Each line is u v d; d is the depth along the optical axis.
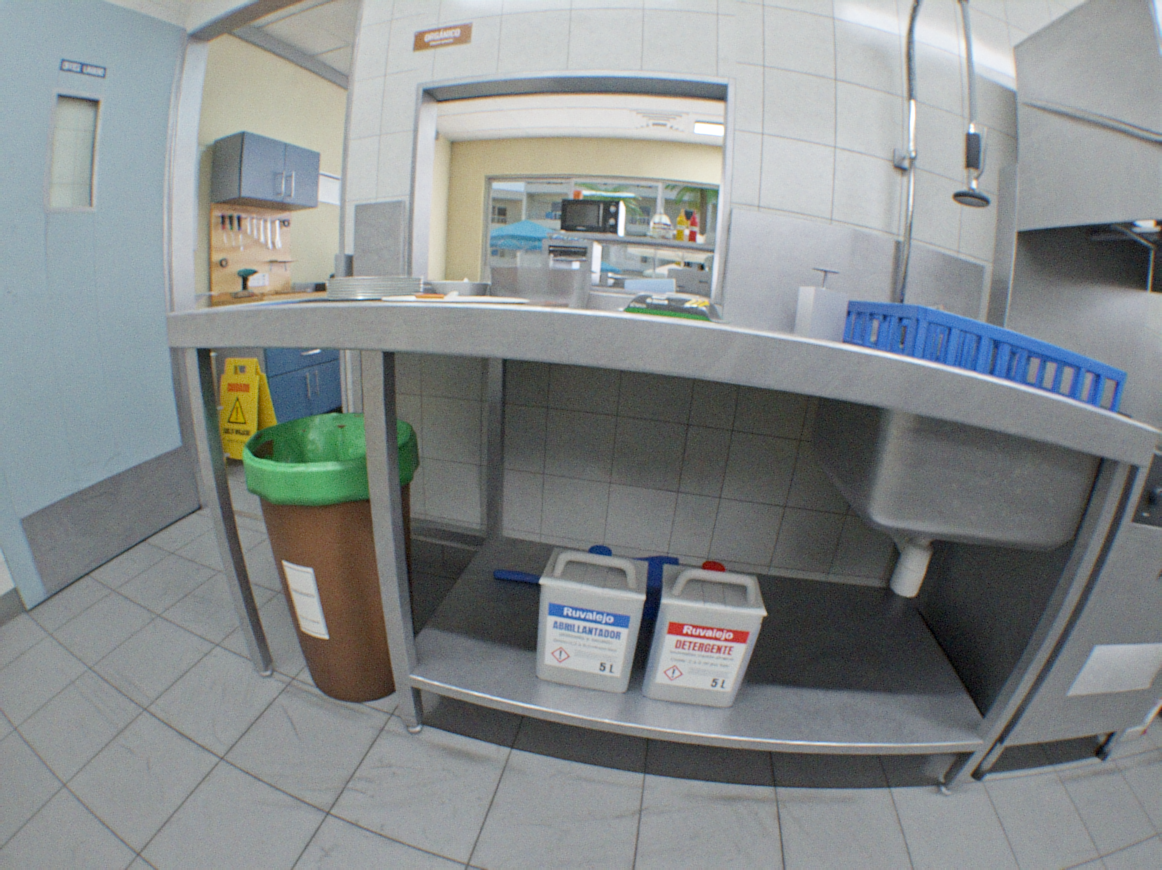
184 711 0.914
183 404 1.718
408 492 1.030
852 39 0.841
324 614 0.943
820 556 1.350
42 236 0.931
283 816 0.737
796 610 1.183
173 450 1.702
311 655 1.012
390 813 0.796
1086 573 0.536
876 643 1.036
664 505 1.409
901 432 0.622
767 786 0.880
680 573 0.905
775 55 0.918
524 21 1.017
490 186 5.303
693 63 0.979
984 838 0.626
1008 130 0.791
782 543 1.365
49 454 1.121
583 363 0.610
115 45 0.888
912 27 0.715
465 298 0.927
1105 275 0.755
